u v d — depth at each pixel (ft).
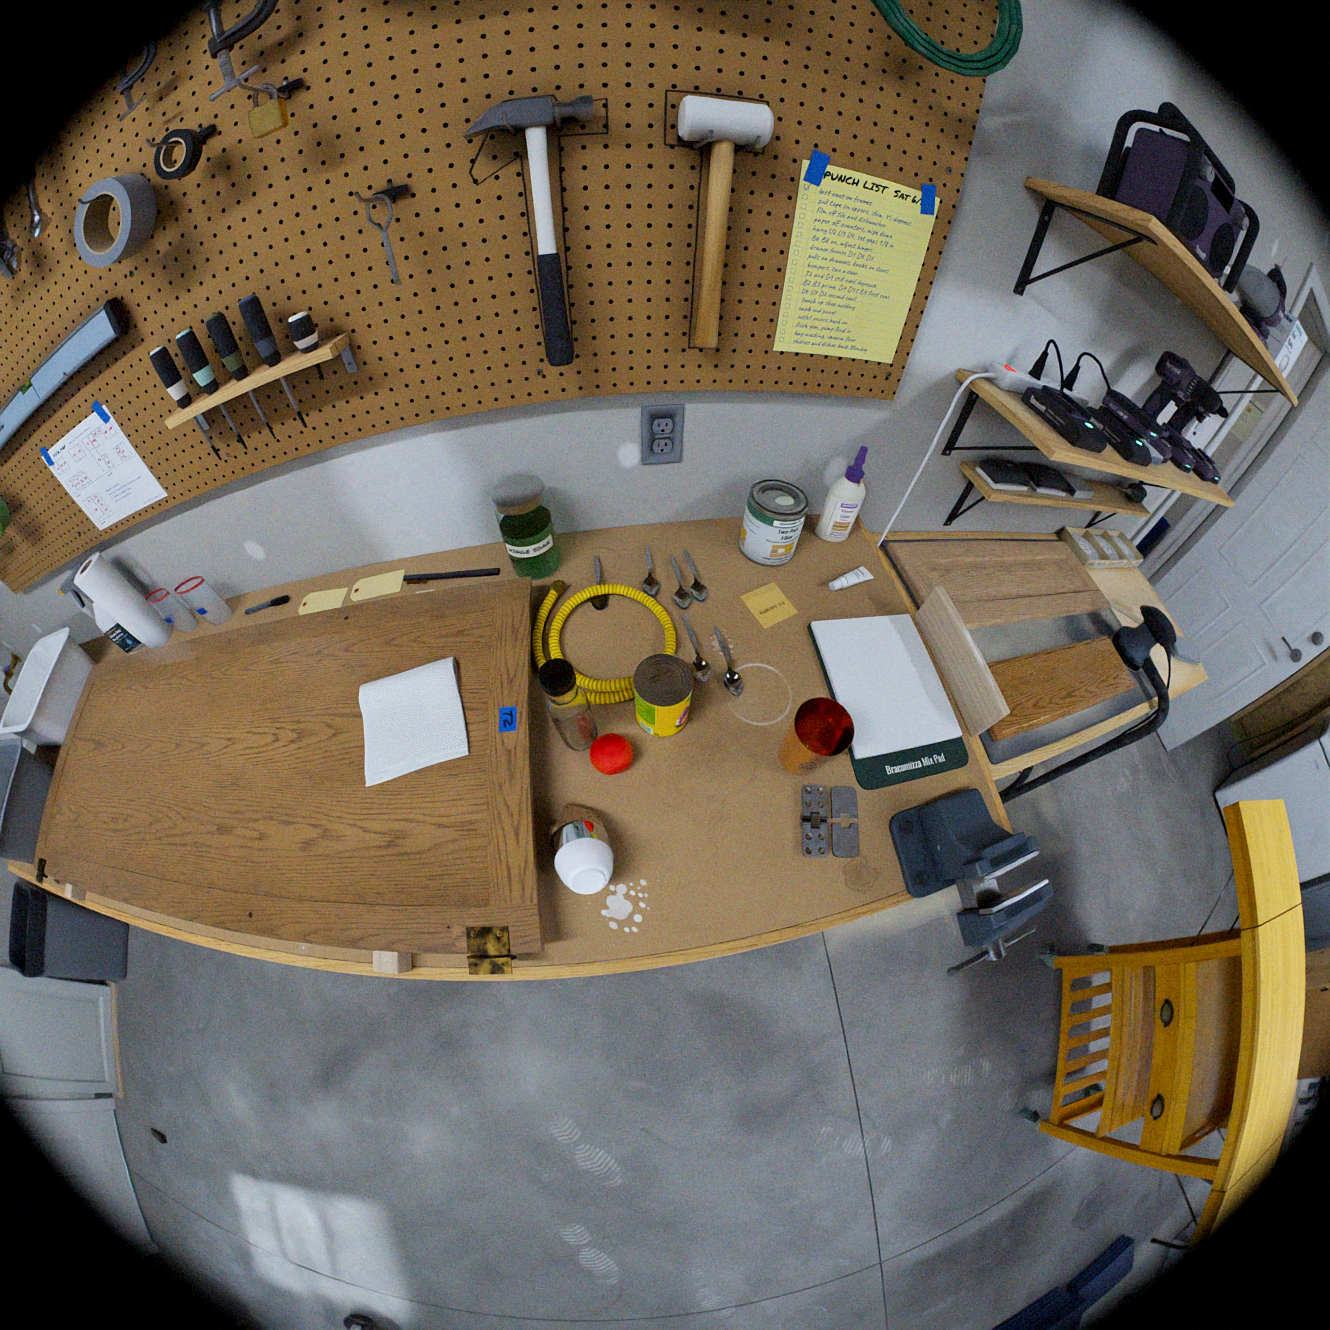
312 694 1.860
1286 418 1.759
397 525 2.388
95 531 1.444
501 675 1.942
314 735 1.741
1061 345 1.739
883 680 2.132
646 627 2.334
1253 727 4.182
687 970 3.714
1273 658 2.709
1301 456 1.675
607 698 2.039
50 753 1.518
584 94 0.778
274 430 1.569
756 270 1.465
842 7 0.438
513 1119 2.733
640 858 1.701
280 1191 1.517
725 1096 2.971
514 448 2.153
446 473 2.180
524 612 2.140
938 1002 3.355
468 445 2.072
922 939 3.772
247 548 2.162
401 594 2.440
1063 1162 1.771
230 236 0.766
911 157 0.968
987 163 0.943
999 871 1.260
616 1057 3.197
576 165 1.015
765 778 1.899
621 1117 2.833
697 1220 2.136
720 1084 3.046
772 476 2.594
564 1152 2.570
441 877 1.460
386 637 2.062
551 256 1.218
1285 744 3.113
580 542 2.681
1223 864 3.495
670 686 1.766
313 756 1.683
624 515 2.700
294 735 1.731
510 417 1.993
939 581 2.797
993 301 1.575
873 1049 3.151
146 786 1.453
